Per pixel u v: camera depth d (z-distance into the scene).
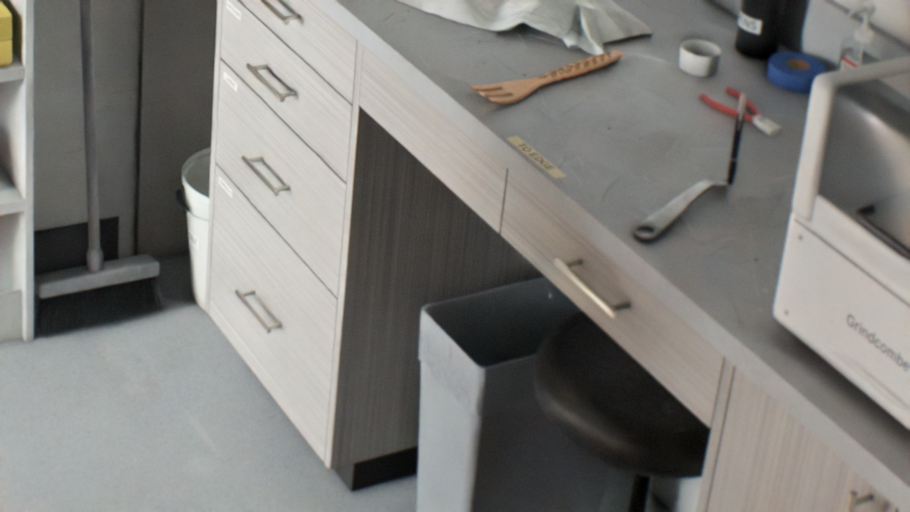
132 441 3.385
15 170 3.589
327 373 3.127
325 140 3.036
